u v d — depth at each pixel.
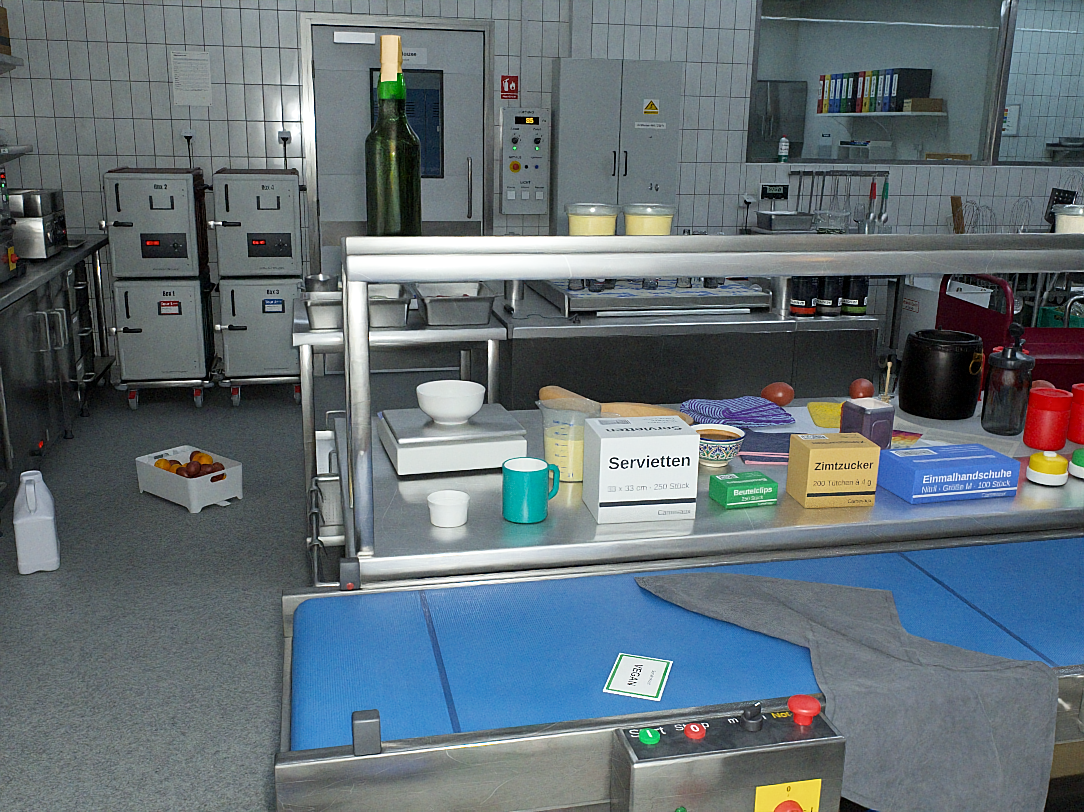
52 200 4.835
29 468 4.118
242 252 5.500
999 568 1.660
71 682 2.891
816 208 6.910
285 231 5.521
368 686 1.276
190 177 5.348
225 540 3.895
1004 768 1.332
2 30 5.309
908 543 1.740
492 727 1.194
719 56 6.500
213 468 4.253
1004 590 1.580
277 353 5.678
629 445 1.681
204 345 5.635
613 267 1.531
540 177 6.337
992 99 7.101
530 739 1.165
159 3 5.729
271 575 3.601
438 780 1.152
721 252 1.565
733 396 3.617
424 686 1.278
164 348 5.538
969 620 1.480
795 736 1.172
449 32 6.114
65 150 5.815
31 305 4.151
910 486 1.826
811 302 3.629
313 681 1.286
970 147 7.352
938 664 1.324
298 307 3.680
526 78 6.244
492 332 3.365
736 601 1.511
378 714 1.127
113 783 2.454
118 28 5.716
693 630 1.435
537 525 1.698
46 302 4.486
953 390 2.341
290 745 1.254
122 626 3.217
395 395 6.040
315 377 6.435
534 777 1.179
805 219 6.485
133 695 2.832
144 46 5.768
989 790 1.288
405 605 1.494
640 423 1.758
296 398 5.764
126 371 5.526
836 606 1.511
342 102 6.083
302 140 6.080
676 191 6.665
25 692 2.837
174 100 5.869
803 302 3.626
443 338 3.334
